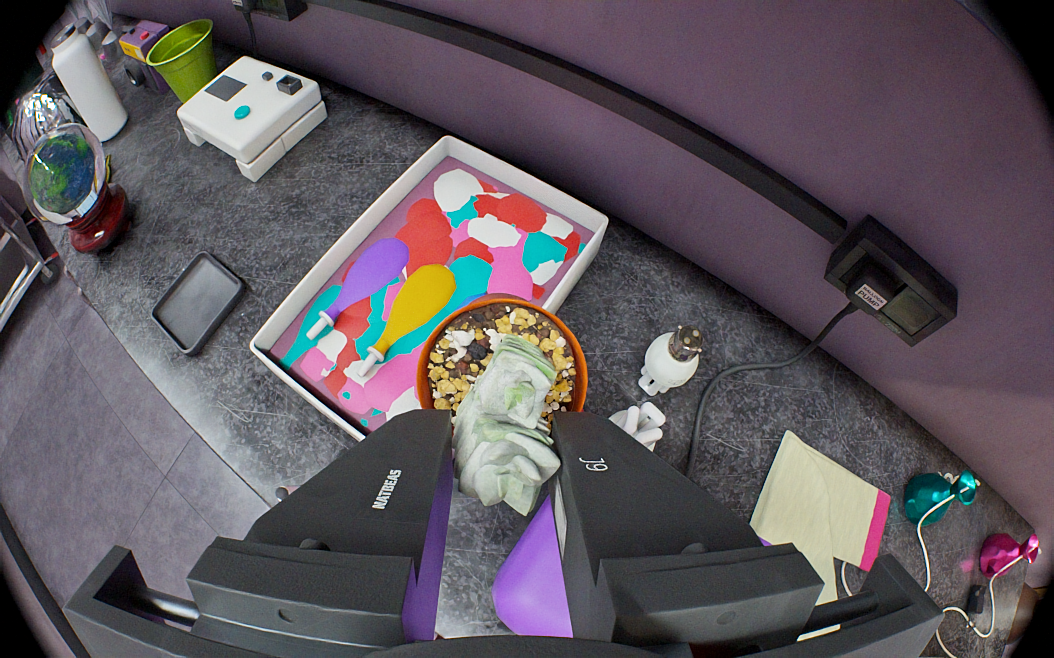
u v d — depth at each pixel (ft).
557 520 0.404
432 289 1.482
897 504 1.487
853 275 1.244
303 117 1.837
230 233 1.706
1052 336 0.904
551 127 1.661
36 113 1.538
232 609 0.191
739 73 1.098
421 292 1.475
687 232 1.705
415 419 0.438
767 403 1.608
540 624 0.973
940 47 0.672
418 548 0.271
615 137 1.541
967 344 1.206
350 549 0.263
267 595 0.190
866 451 1.563
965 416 1.412
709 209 1.557
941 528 1.451
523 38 1.386
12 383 4.028
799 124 1.108
